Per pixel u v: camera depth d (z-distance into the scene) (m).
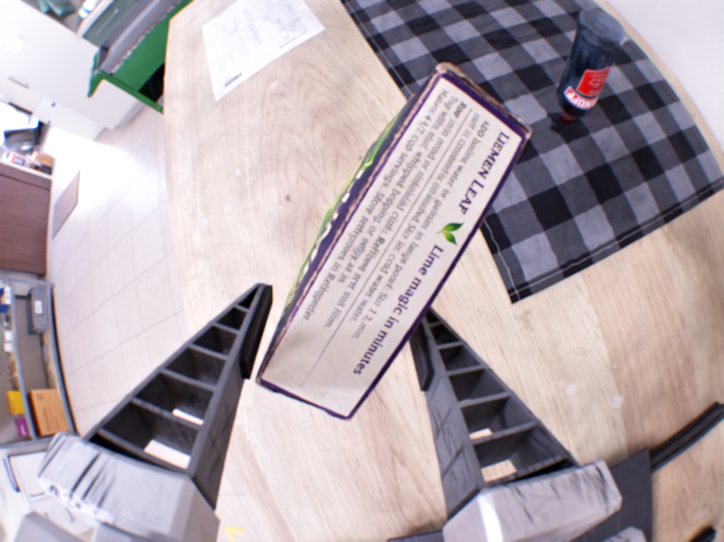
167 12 0.873
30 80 1.045
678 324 0.223
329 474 0.321
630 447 0.222
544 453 0.050
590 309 0.262
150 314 1.580
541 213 0.288
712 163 0.213
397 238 0.068
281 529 0.328
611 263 0.259
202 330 0.069
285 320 0.071
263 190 0.392
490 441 0.051
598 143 0.272
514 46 0.313
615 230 0.260
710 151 0.214
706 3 0.109
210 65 0.478
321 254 0.071
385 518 0.294
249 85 0.432
